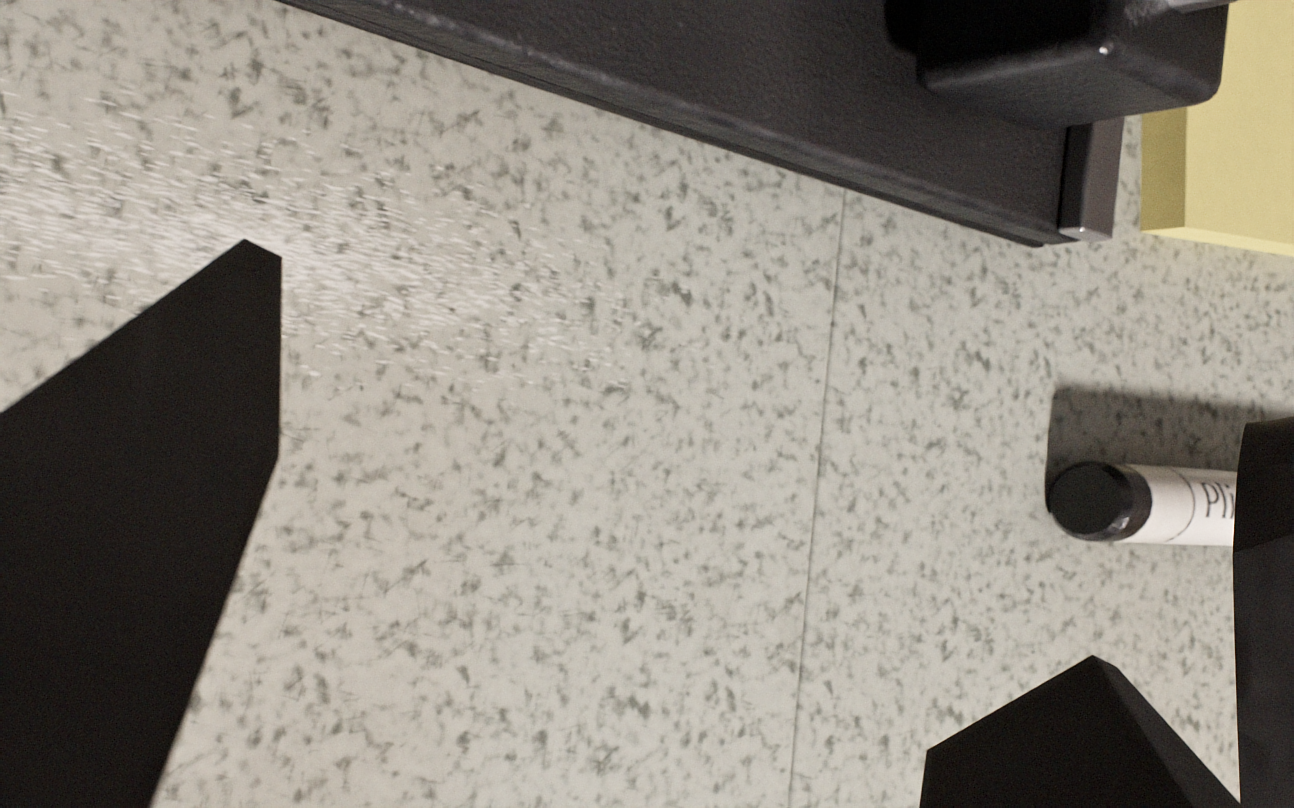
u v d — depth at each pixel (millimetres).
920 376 319
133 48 223
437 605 250
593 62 256
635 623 274
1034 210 323
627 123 276
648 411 277
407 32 243
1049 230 327
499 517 258
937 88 291
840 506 305
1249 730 126
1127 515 330
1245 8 373
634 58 262
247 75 233
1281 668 125
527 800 260
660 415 278
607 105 269
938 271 323
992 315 333
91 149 219
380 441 245
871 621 309
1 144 212
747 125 277
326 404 239
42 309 215
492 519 257
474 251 256
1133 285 362
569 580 266
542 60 251
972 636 326
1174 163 360
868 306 311
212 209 229
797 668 297
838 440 305
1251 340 390
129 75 223
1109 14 270
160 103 225
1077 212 324
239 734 230
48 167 216
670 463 279
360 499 242
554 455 264
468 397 255
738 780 287
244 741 230
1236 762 381
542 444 263
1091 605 350
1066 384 347
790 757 295
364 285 244
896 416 315
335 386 240
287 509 235
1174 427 370
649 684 275
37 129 214
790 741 295
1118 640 355
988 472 331
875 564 310
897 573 314
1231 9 369
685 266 283
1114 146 330
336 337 241
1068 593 345
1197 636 373
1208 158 363
